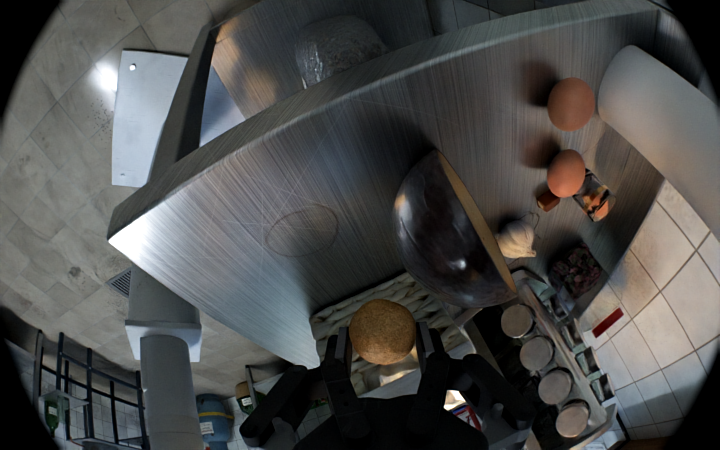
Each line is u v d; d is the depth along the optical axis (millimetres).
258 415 135
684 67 215
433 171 215
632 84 233
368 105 218
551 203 368
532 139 299
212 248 260
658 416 457
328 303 380
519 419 117
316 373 174
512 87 244
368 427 119
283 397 148
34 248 975
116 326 1549
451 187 201
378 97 216
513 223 375
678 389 384
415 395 147
